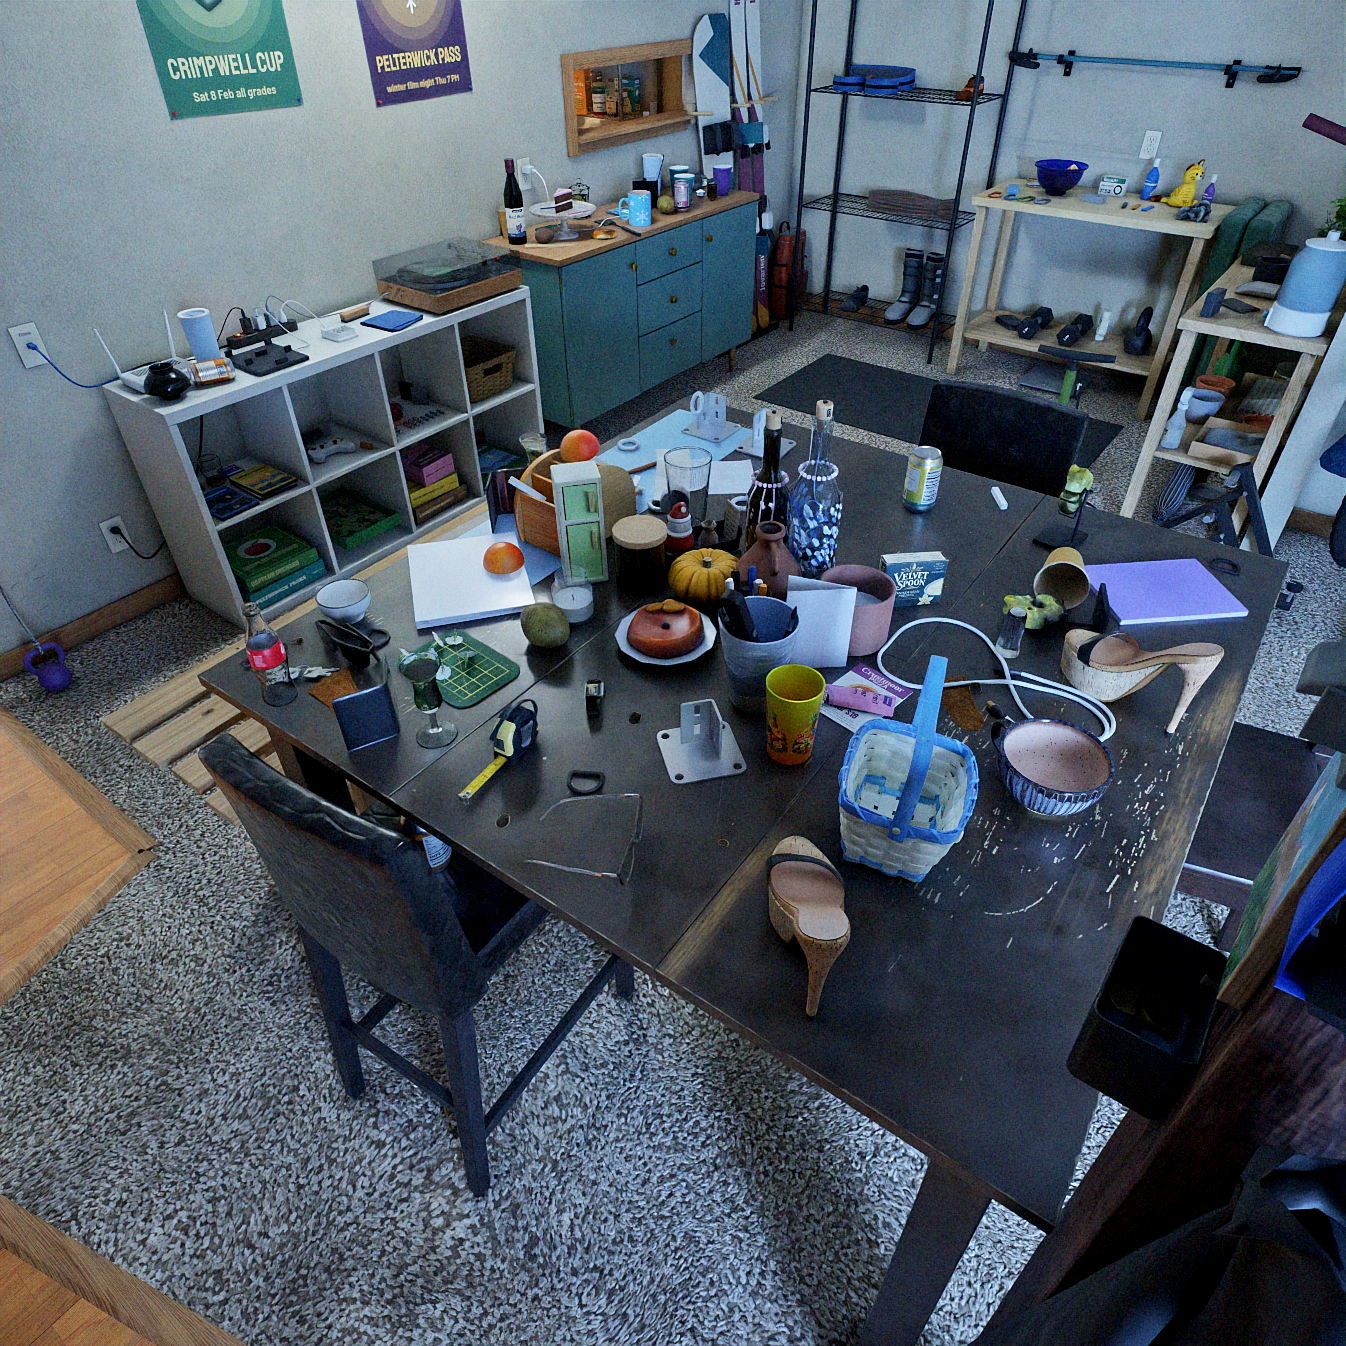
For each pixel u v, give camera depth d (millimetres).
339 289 3277
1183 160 4127
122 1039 1933
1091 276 4595
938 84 4572
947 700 1391
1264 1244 427
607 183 4132
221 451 3153
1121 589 1604
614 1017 1967
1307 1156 417
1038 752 1266
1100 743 1208
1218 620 1548
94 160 2538
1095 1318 545
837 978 1024
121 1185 1708
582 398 3873
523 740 1285
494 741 1274
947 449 2298
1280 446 3363
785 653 1290
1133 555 1710
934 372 4811
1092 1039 580
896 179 4930
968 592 1617
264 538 3217
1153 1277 507
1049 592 1608
